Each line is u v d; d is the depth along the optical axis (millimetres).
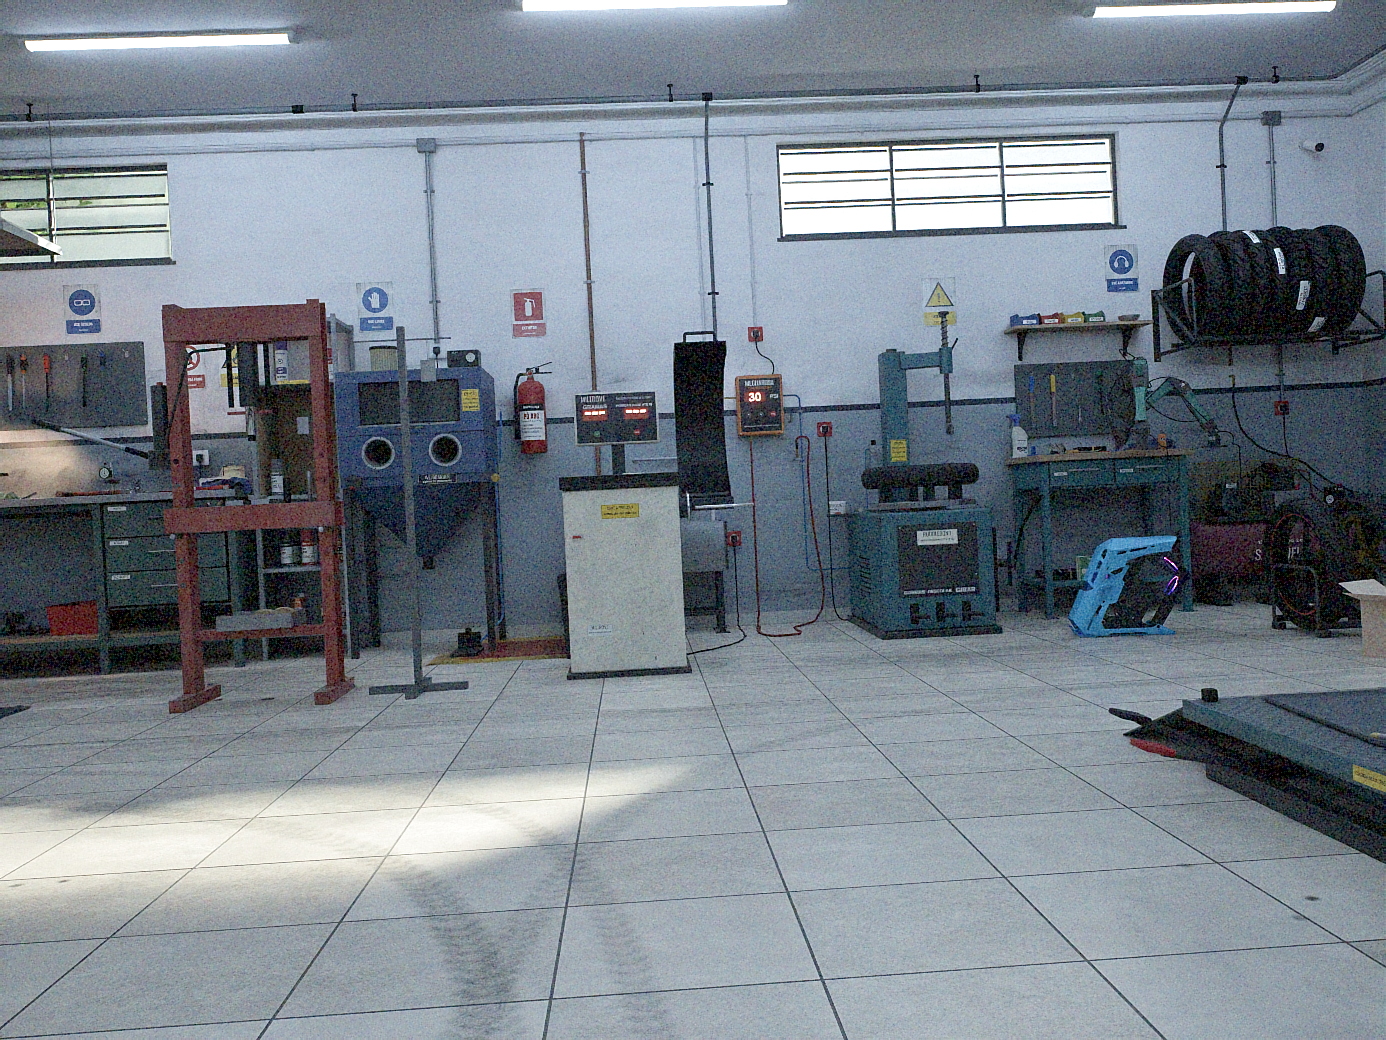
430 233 6700
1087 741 3363
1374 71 6712
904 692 4324
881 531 5876
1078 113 6914
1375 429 6938
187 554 4819
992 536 5946
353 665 5895
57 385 6602
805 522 6824
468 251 6737
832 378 6859
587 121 6757
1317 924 1930
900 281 6875
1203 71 6736
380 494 6173
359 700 4765
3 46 5574
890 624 5882
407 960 1966
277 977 1920
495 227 6744
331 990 1857
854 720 3840
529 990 1819
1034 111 6900
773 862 2394
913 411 6887
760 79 6513
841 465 6867
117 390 6621
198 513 4771
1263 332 6511
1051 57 6395
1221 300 6331
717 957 1913
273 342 4902
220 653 6679
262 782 3358
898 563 5877
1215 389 6985
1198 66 6649
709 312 6816
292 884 2406
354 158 6696
